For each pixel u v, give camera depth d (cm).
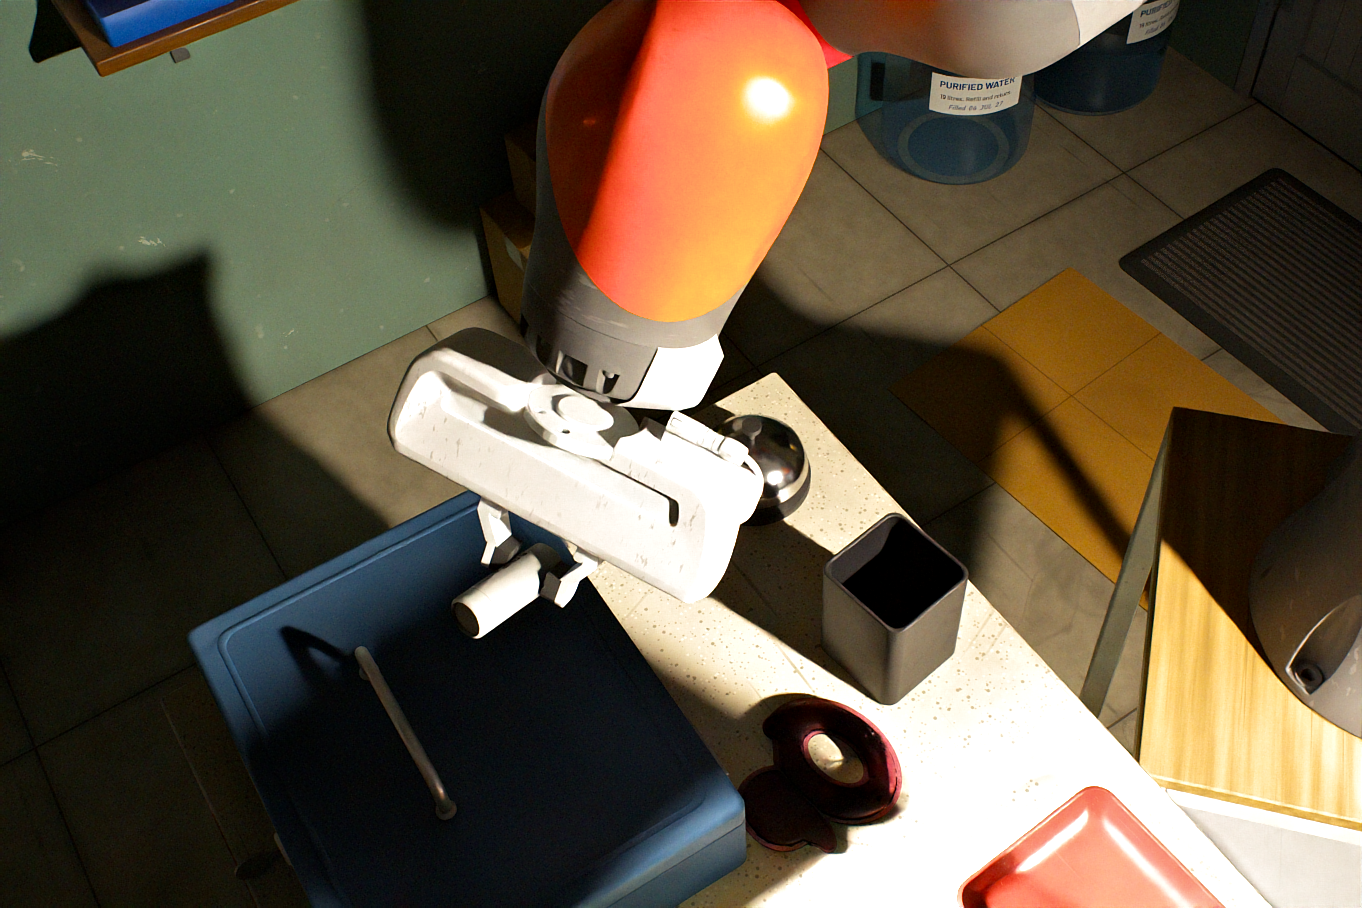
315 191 217.8
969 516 219.7
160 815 195.9
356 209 224.3
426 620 94.4
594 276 69.1
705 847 86.3
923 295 247.9
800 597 103.8
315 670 92.5
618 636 93.0
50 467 224.1
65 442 222.6
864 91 272.6
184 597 217.1
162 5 166.6
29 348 208.1
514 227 230.4
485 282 250.1
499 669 92.0
